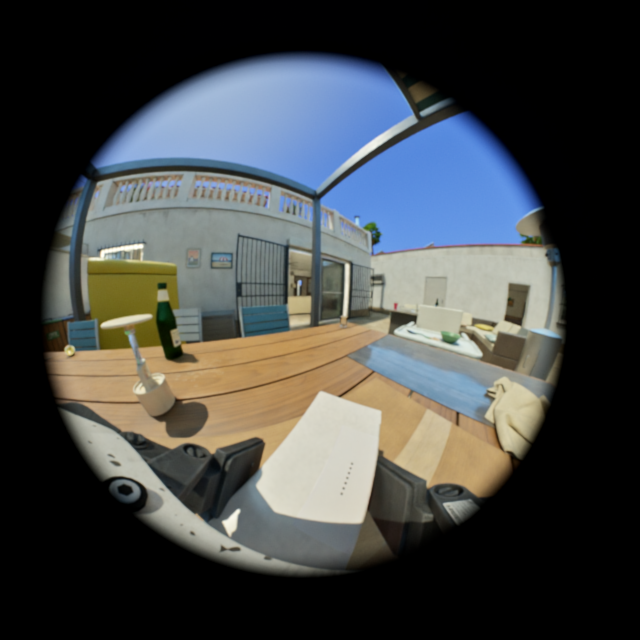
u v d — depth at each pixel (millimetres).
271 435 111
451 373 174
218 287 2148
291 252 4404
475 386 106
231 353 322
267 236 2459
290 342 433
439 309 598
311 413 65
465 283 2363
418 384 178
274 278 2757
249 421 130
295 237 2816
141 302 560
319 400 76
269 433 114
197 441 77
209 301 2095
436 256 3180
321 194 1307
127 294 435
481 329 1270
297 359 319
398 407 137
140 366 82
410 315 1631
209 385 183
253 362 290
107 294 277
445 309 559
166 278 773
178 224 1405
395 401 151
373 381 212
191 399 142
